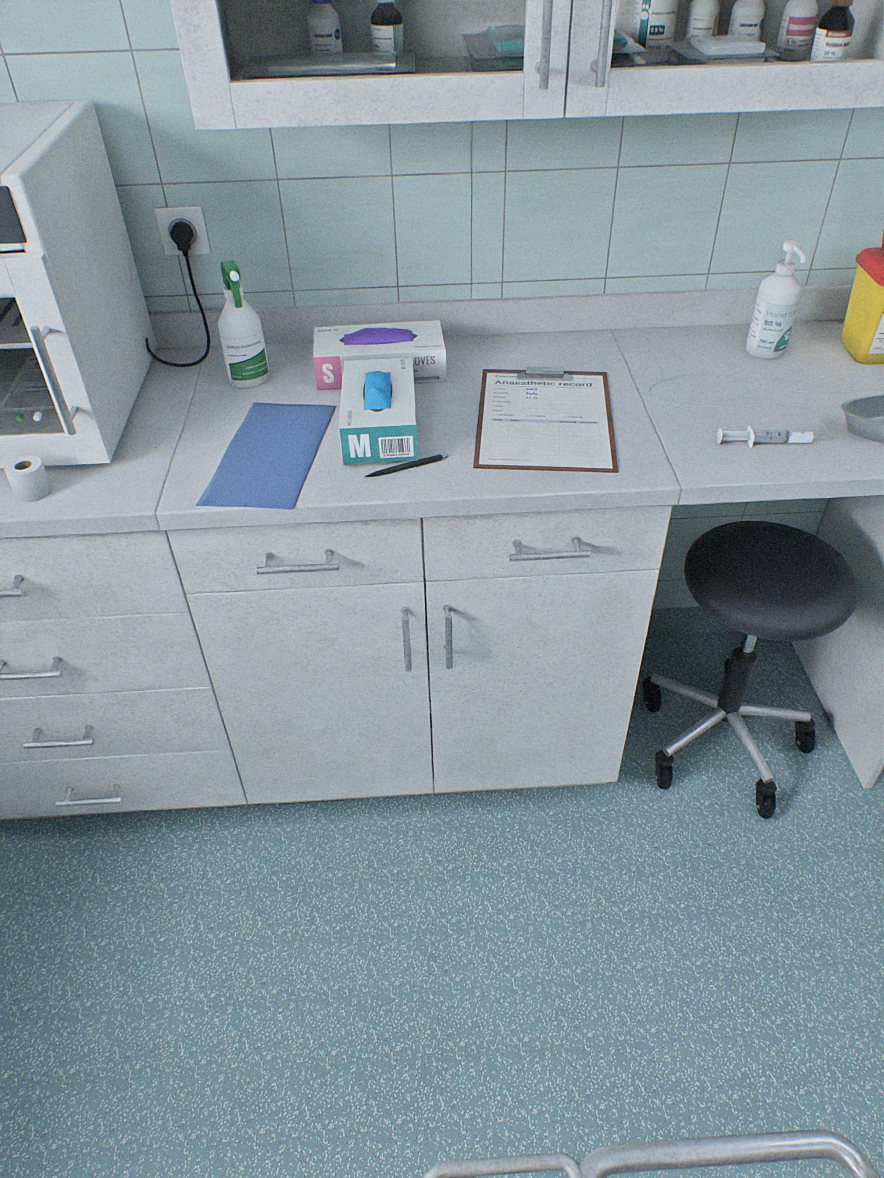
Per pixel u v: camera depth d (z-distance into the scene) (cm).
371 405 136.4
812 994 162.9
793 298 153.2
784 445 139.8
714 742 206.7
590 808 193.7
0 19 132.2
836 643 205.5
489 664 159.0
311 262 160.1
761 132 149.6
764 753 204.1
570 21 110.6
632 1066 154.1
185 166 147.7
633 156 151.0
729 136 149.7
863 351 157.3
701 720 196.0
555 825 190.7
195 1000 163.9
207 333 163.9
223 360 164.4
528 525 137.4
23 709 159.6
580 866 183.2
